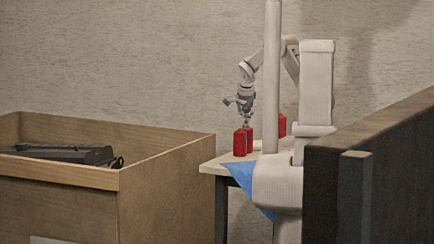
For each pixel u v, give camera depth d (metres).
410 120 2.210
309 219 1.997
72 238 4.506
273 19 3.979
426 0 4.694
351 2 4.825
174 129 5.066
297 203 3.905
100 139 5.230
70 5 5.387
